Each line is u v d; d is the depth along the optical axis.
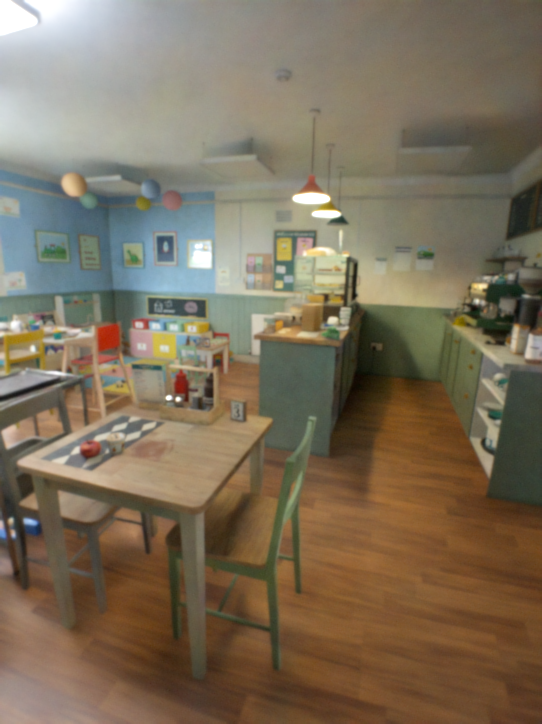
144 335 5.735
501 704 1.168
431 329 4.879
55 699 1.151
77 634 1.385
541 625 1.458
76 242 5.348
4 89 2.424
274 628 1.244
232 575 1.711
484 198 4.368
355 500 2.321
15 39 1.867
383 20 1.707
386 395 4.383
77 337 3.397
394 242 4.776
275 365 2.820
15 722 1.074
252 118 2.942
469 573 1.741
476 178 4.327
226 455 1.311
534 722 1.109
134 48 1.983
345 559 1.828
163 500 1.043
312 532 2.020
